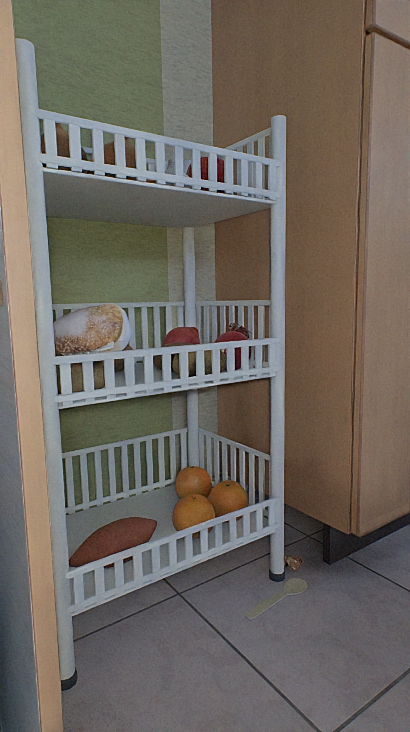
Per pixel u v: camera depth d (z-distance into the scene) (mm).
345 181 774
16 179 314
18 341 326
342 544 903
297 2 822
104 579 689
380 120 742
